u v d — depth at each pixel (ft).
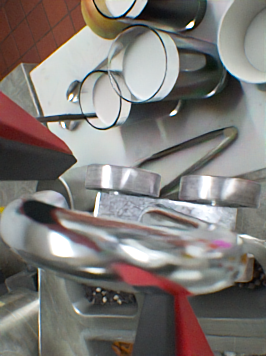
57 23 5.858
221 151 1.429
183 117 1.498
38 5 6.026
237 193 0.377
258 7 1.173
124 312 1.549
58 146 0.200
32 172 0.184
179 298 0.199
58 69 1.892
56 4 5.763
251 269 0.391
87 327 1.715
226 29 1.158
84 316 1.693
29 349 1.790
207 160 1.462
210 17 1.325
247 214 1.059
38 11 6.059
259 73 1.213
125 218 0.414
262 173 1.390
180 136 1.530
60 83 1.909
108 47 1.652
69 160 0.216
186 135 1.511
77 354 1.830
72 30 5.688
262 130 1.309
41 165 0.184
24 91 2.111
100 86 1.234
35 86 2.043
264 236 1.042
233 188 0.376
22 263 2.621
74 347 1.831
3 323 1.822
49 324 1.775
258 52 1.235
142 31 1.046
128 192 0.420
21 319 1.872
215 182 0.379
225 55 1.169
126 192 0.419
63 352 1.799
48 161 0.187
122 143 1.742
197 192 0.389
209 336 1.250
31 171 0.181
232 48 1.205
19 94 2.148
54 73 1.919
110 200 0.418
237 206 0.421
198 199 0.388
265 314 1.121
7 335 1.775
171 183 1.545
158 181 0.425
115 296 1.648
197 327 0.184
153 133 1.613
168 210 0.250
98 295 1.689
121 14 1.110
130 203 0.414
